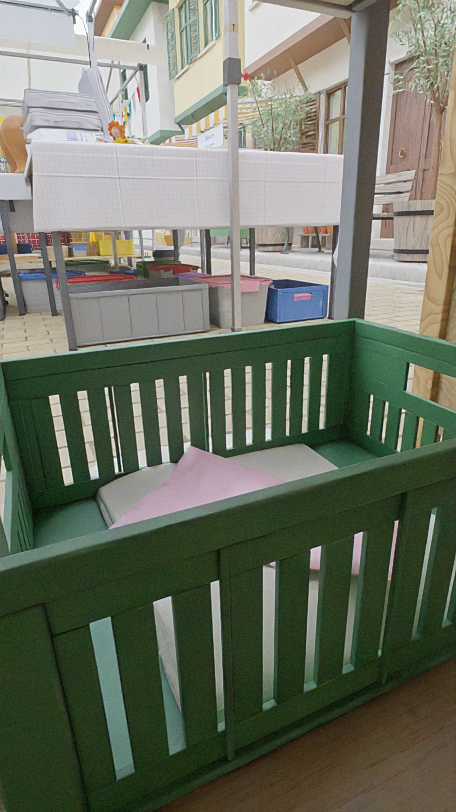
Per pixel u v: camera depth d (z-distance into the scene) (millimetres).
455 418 423
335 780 238
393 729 262
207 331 2123
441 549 255
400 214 4008
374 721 266
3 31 3449
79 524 426
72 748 186
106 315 1878
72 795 193
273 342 498
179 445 492
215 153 1794
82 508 450
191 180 1788
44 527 422
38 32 3540
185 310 2016
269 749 241
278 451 535
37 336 2101
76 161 1603
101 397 439
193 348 462
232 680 219
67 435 438
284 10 6972
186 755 223
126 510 422
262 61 7691
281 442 547
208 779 228
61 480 450
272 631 273
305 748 253
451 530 253
